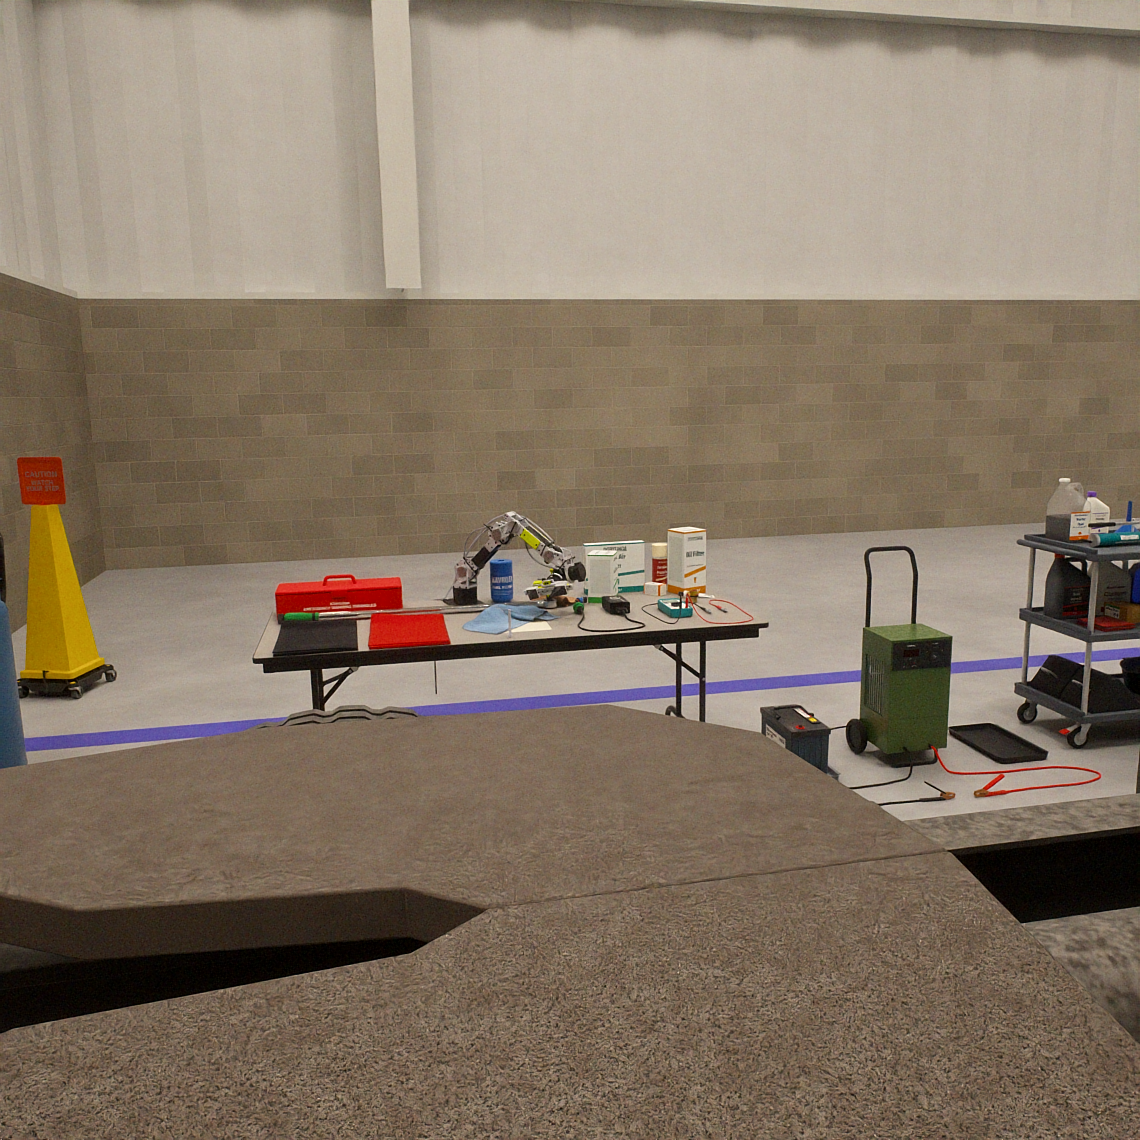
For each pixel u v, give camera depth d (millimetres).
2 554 3628
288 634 3471
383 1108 517
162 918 734
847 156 10114
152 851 815
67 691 5291
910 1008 592
